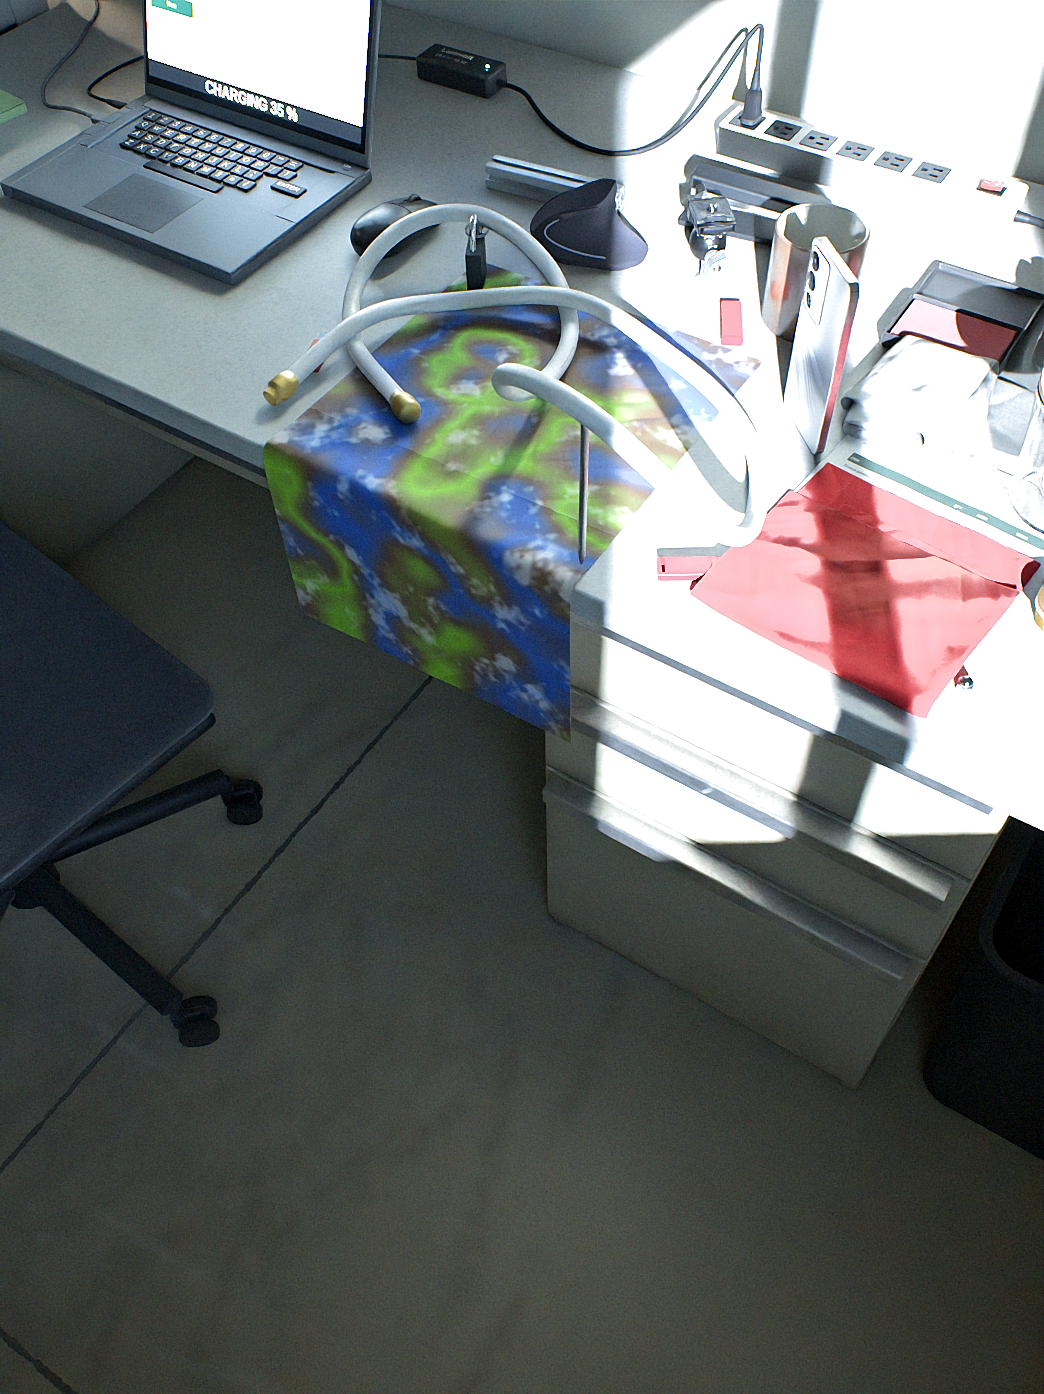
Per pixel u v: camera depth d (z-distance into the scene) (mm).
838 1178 1388
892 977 1109
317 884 1637
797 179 1298
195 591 1973
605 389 1089
